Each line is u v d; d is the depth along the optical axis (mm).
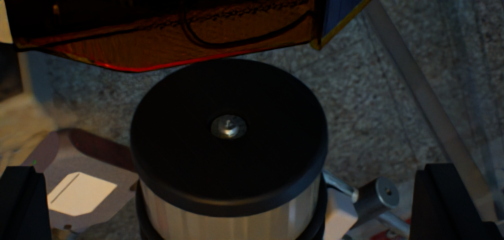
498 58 2025
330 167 2138
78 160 395
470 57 1991
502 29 1953
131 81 1734
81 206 419
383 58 1906
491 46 1985
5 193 160
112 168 405
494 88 2104
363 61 1894
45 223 173
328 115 1991
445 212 158
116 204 425
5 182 164
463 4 1855
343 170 2163
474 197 627
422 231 169
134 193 423
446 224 154
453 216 154
